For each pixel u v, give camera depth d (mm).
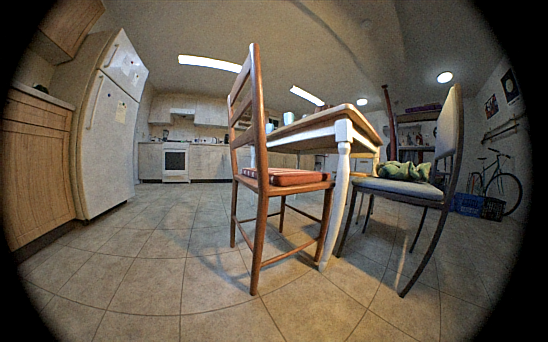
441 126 148
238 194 1714
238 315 208
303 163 3629
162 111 1921
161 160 1842
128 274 191
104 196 417
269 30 928
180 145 2012
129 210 662
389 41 442
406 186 237
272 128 893
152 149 1724
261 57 1460
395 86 1044
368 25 398
